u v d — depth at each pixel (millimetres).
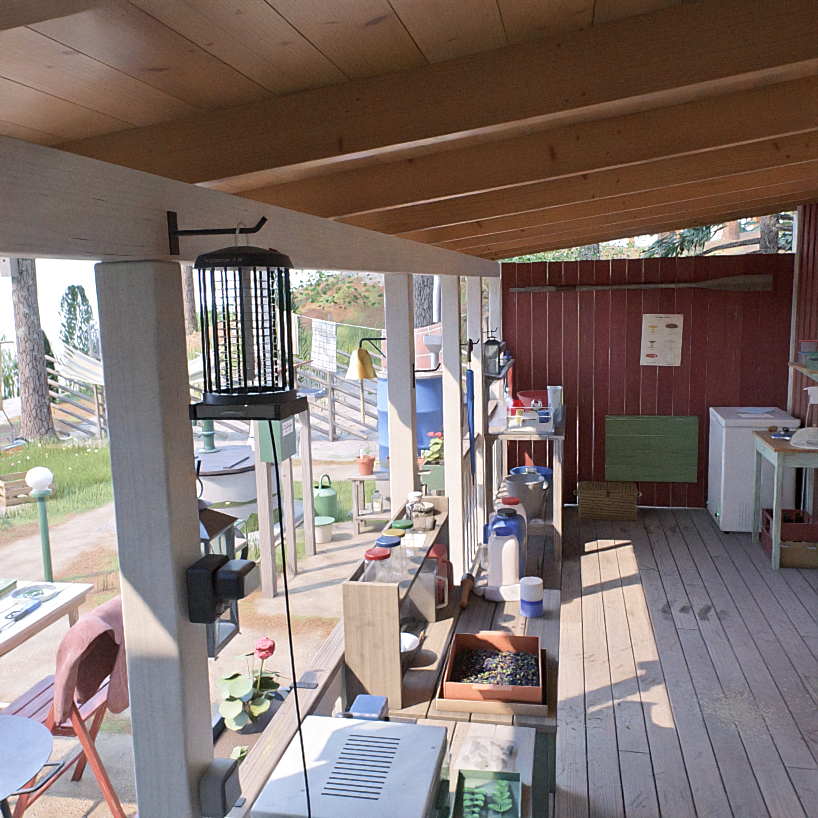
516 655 2331
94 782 3102
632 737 3293
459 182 2018
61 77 1075
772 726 3357
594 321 6405
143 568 1180
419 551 2461
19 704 2824
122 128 1360
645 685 3705
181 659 1195
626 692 3647
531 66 1232
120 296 1120
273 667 3973
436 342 6287
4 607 2957
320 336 8465
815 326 5594
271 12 961
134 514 1169
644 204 3363
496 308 6494
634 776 3039
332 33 1061
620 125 1925
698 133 1895
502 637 2356
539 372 6551
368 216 2835
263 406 1085
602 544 5676
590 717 3447
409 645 2373
